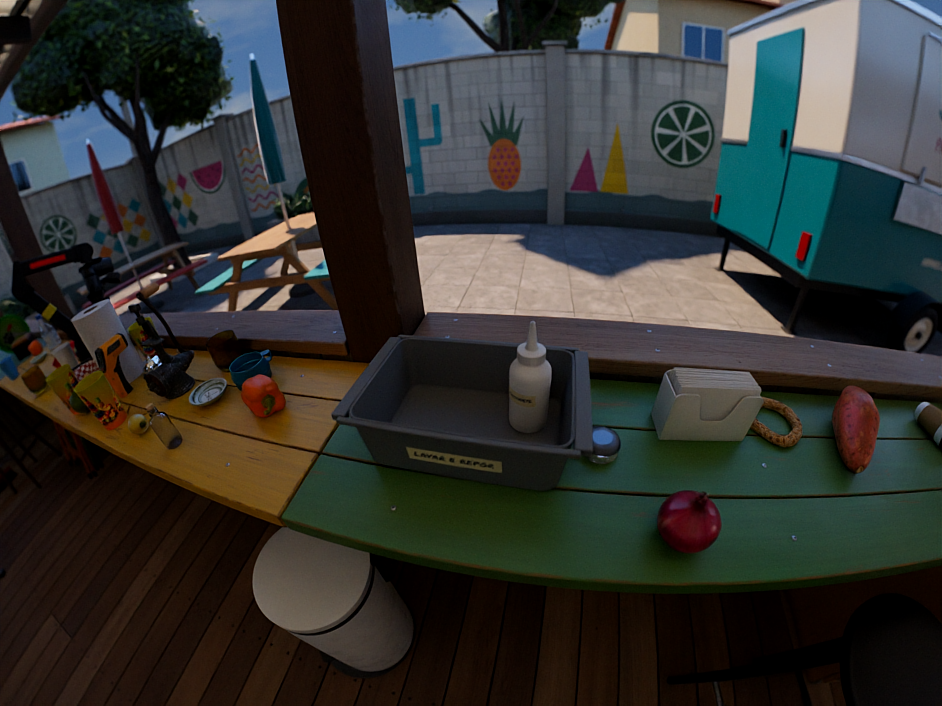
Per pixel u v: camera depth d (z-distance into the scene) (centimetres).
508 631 103.1
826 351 55.6
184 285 499.7
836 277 185.0
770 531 34.2
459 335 71.4
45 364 98.4
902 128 108.9
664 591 33.6
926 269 150.5
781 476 40.3
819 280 191.4
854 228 160.9
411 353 62.6
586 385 46.8
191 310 389.8
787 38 148.9
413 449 46.1
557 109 433.5
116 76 307.9
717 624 90.3
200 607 108.1
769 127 205.2
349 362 75.8
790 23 140.5
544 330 70.4
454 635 103.5
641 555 36.0
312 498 47.0
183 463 53.1
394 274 62.5
